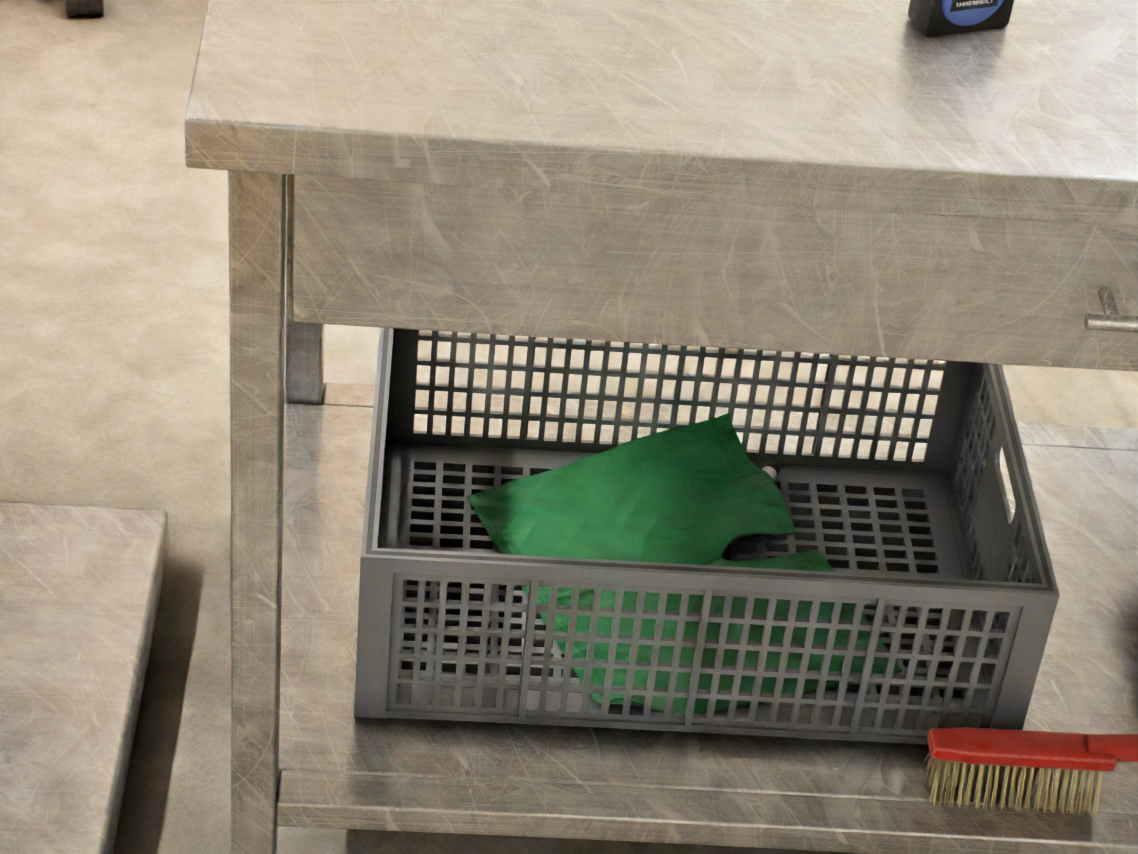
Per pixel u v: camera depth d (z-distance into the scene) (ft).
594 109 5.616
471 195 5.675
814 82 5.794
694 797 7.089
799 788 7.153
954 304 5.893
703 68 5.802
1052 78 5.898
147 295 9.874
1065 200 5.602
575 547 7.834
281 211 5.692
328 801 6.959
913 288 5.861
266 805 6.944
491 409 8.426
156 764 7.900
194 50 11.394
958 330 5.942
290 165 5.509
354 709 7.170
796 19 6.025
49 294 9.822
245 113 5.471
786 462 8.272
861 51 5.927
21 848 7.250
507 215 5.711
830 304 5.887
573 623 6.987
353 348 9.717
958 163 5.563
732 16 6.010
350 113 5.510
